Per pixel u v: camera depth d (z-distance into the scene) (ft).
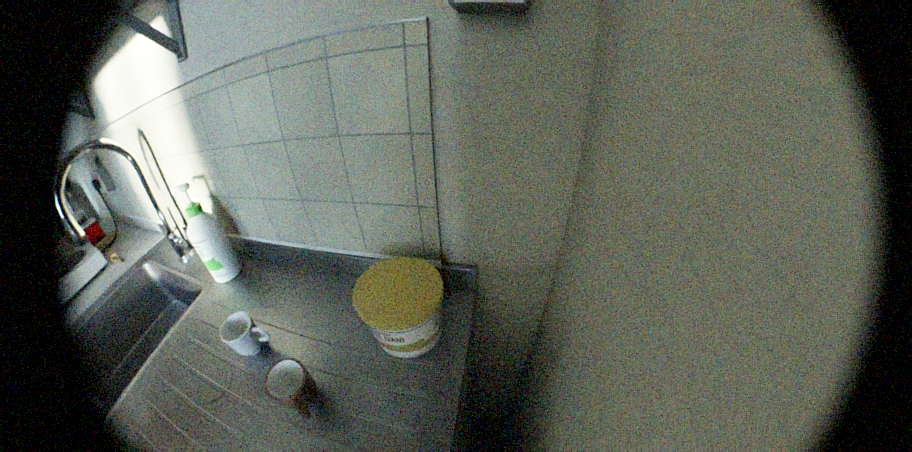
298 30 0.792
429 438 0.808
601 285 0.697
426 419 0.870
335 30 0.773
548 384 1.121
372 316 0.929
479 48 0.812
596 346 0.663
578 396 0.716
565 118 0.915
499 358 1.927
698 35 0.272
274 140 1.059
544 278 1.379
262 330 0.978
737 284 0.229
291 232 1.392
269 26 0.775
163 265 1.419
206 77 0.872
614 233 0.642
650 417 0.343
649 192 0.474
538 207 1.144
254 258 1.578
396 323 0.910
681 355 0.312
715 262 0.275
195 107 0.969
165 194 1.410
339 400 0.898
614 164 0.657
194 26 0.734
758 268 0.199
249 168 1.167
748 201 0.221
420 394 0.950
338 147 1.054
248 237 1.486
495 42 0.794
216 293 1.278
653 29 0.396
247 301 1.265
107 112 1.015
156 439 0.510
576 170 1.024
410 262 1.174
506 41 0.788
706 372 0.250
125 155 0.927
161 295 1.570
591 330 0.722
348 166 1.103
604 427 0.497
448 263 1.367
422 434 0.820
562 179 1.055
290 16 0.756
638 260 0.503
